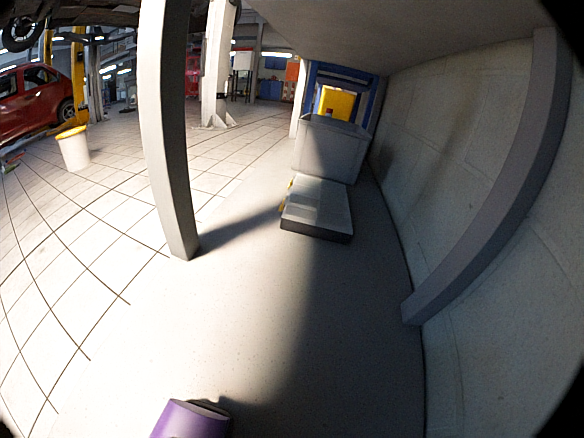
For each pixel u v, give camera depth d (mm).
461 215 274
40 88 1414
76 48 1532
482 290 175
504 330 105
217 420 103
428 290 259
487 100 186
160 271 332
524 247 114
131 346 205
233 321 283
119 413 115
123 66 7565
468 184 262
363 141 653
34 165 969
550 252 67
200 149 1354
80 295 353
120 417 110
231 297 319
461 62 240
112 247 523
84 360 228
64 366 185
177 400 120
